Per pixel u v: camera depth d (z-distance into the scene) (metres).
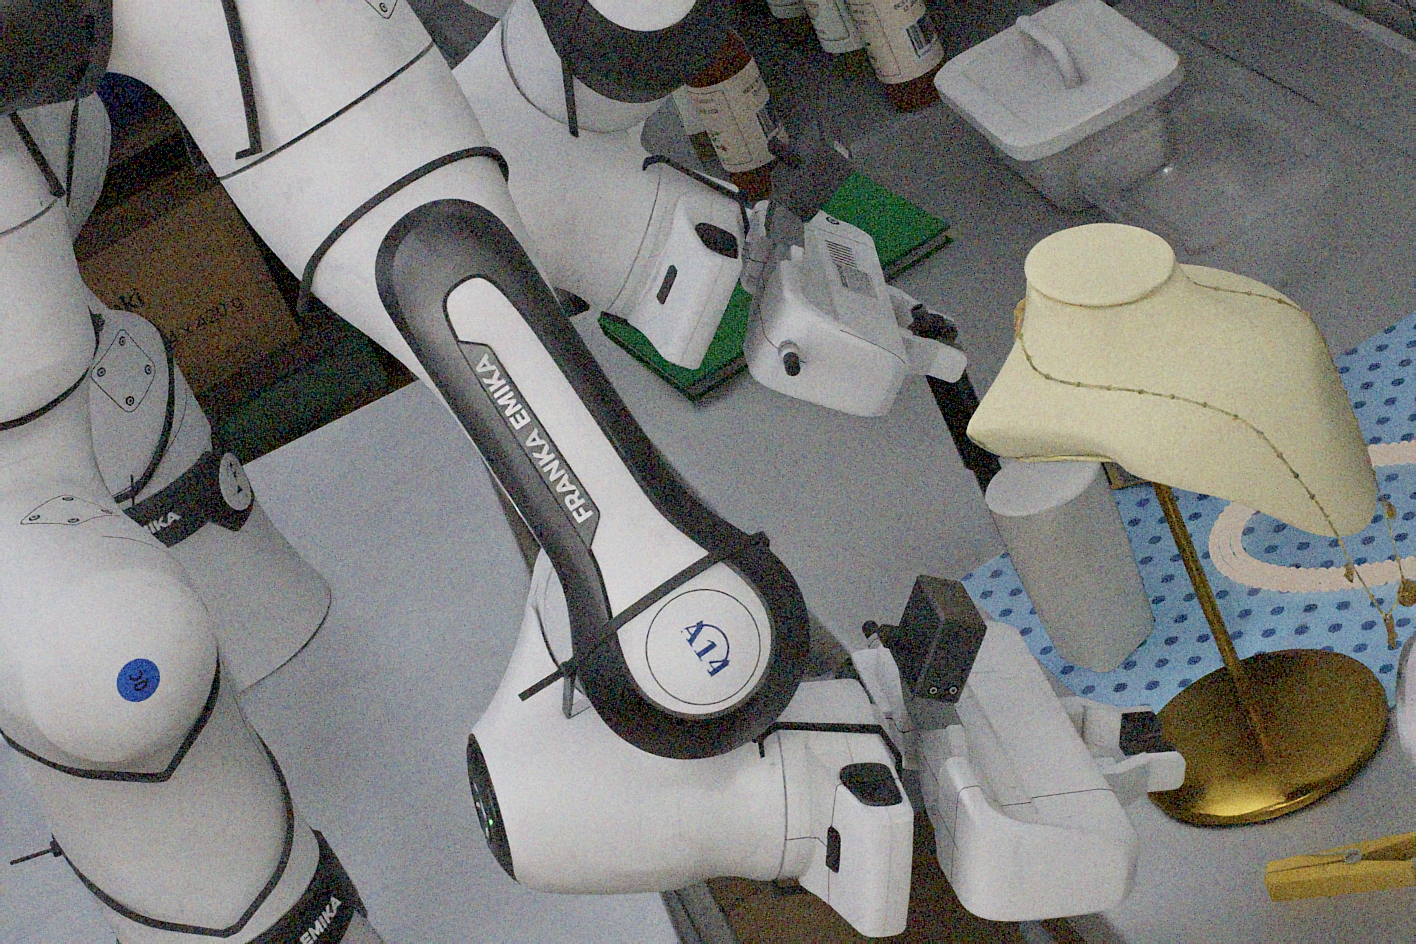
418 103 1.534
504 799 1.591
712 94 2.734
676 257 1.908
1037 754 1.647
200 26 1.517
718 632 1.505
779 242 1.955
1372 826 1.768
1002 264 2.379
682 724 1.513
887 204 2.481
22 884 2.199
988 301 2.346
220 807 1.756
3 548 1.673
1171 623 1.970
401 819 2.092
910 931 2.548
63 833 1.758
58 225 1.659
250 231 4.817
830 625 2.105
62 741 1.645
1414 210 2.229
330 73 1.518
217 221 4.489
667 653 1.503
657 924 1.911
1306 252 2.239
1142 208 2.367
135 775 1.681
